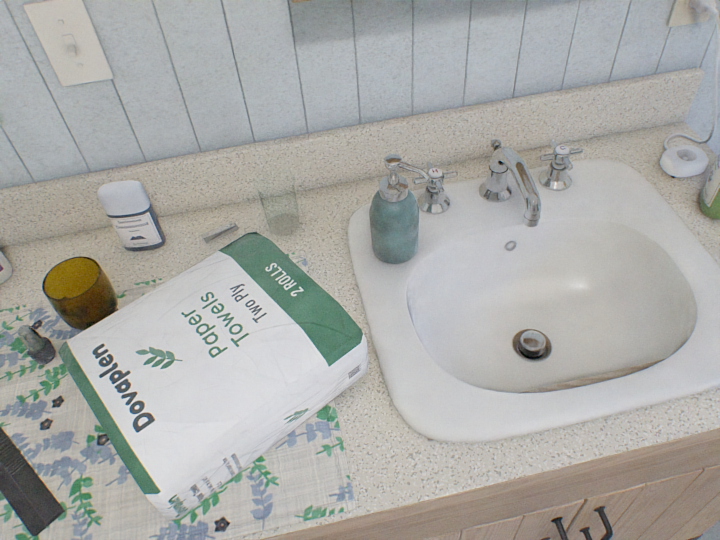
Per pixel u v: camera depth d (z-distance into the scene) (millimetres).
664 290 867
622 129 1046
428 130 959
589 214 909
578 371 887
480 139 996
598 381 777
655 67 986
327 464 684
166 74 819
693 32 950
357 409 729
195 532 642
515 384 879
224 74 838
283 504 657
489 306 969
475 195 949
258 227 947
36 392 768
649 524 1020
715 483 913
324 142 934
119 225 881
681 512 1007
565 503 814
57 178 904
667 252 854
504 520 816
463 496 668
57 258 928
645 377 721
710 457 803
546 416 695
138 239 905
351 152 959
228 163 925
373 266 863
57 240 954
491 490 673
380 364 760
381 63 877
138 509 662
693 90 1013
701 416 696
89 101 823
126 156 901
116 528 649
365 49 855
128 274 897
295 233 934
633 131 1054
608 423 698
